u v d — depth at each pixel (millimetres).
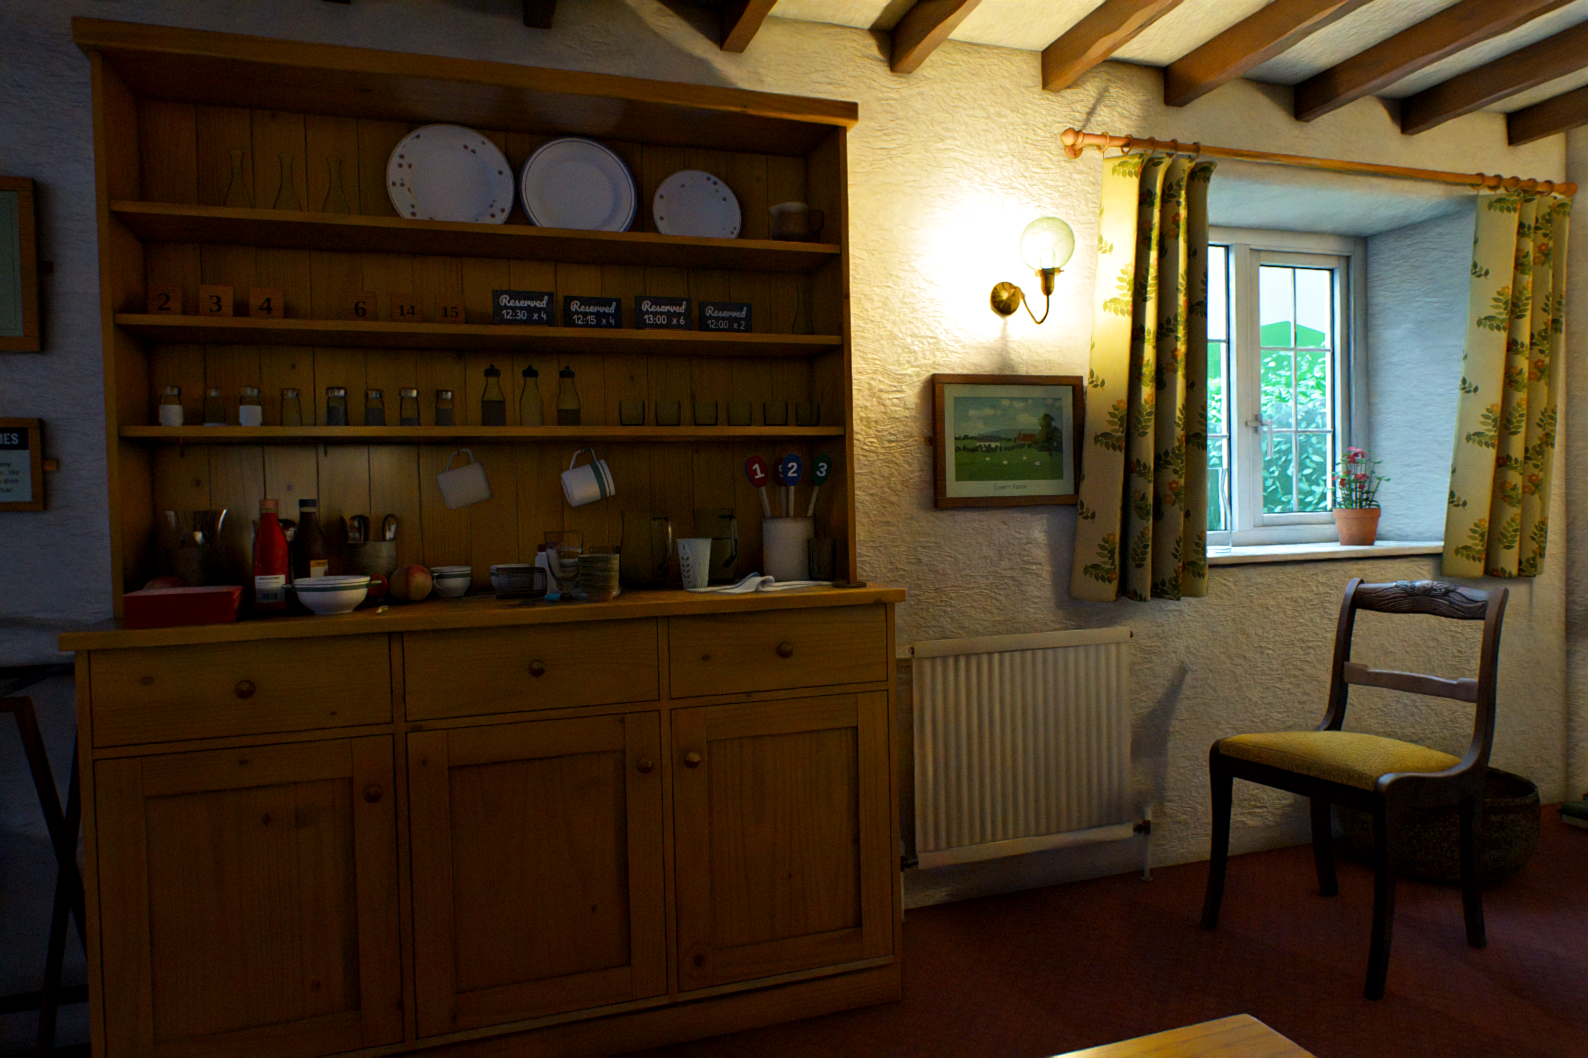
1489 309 3168
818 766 2138
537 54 2365
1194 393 2828
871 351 2644
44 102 2062
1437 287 3452
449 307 2154
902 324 2670
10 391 2054
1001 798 2709
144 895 1742
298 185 2193
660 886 2027
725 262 2419
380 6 2255
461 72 2051
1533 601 3427
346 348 2229
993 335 2758
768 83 2545
